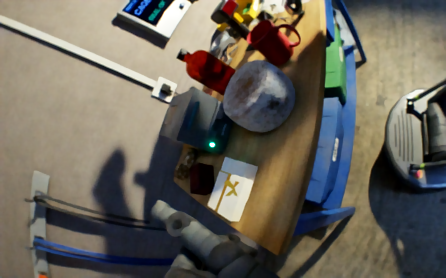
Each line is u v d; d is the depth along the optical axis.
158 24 0.571
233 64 0.609
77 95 0.449
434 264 0.293
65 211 0.378
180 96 0.475
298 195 0.269
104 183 0.520
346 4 1.206
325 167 0.649
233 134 0.469
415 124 0.498
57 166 0.406
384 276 0.476
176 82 0.687
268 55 0.386
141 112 0.607
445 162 0.285
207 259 0.071
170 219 0.093
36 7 0.270
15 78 0.277
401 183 0.570
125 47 0.542
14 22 0.219
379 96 0.865
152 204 0.637
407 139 0.519
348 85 0.911
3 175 0.253
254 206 0.332
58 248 0.364
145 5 0.523
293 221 0.265
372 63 0.939
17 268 0.212
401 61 0.745
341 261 0.717
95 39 0.462
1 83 0.239
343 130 0.846
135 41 0.563
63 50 0.389
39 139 0.361
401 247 0.485
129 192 0.580
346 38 1.013
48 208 0.367
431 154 0.381
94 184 0.495
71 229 0.416
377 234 0.629
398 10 0.747
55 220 0.378
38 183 0.343
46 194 0.360
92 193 0.488
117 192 0.550
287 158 0.313
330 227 0.877
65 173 0.425
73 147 0.448
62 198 0.409
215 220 0.830
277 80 0.292
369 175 0.803
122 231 0.549
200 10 0.725
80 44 0.428
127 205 0.572
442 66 0.487
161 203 0.107
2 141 0.257
